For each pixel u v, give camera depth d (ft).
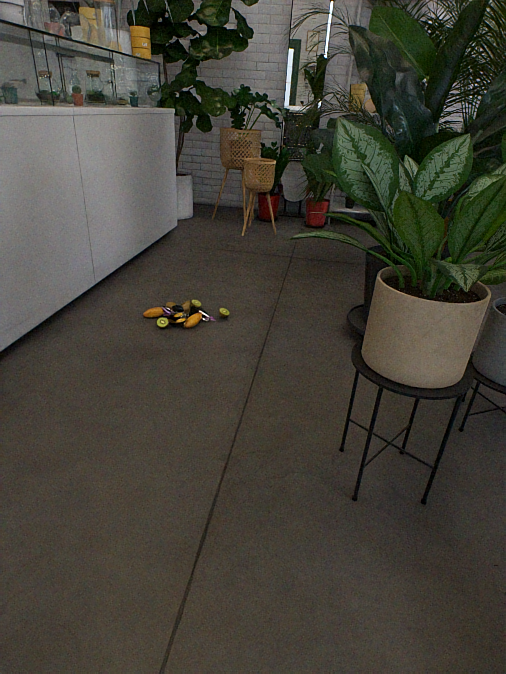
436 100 5.432
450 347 3.110
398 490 4.105
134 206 8.829
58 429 4.590
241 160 11.608
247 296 8.053
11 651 2.777
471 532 3.743
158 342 6.343
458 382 3.407
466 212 2.606
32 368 5.572
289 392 5.410
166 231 10.830
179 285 8.347
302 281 8.911
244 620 3.004
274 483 4.093
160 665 2.746
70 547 3.413
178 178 12.346
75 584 3.162
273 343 6.508
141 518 3.676
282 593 3.181
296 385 5.555
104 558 3.346
